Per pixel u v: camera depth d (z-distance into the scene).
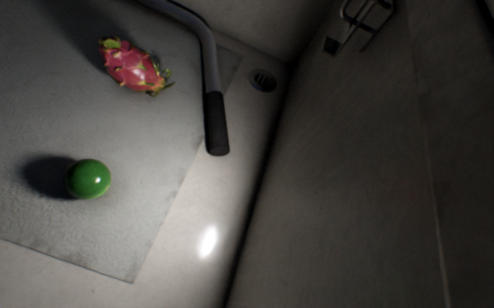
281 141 0.453
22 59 0.446
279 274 0.236
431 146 0.105
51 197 0.360
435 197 0.094
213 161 0.465
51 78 0.445
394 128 0.164
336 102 0.278
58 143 0.397
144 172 0.416
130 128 0.445
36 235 0.334
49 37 0.484
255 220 0.399
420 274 0.107
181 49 0.574
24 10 0.496
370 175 0.167
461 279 0.075
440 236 0.086
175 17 0.593
